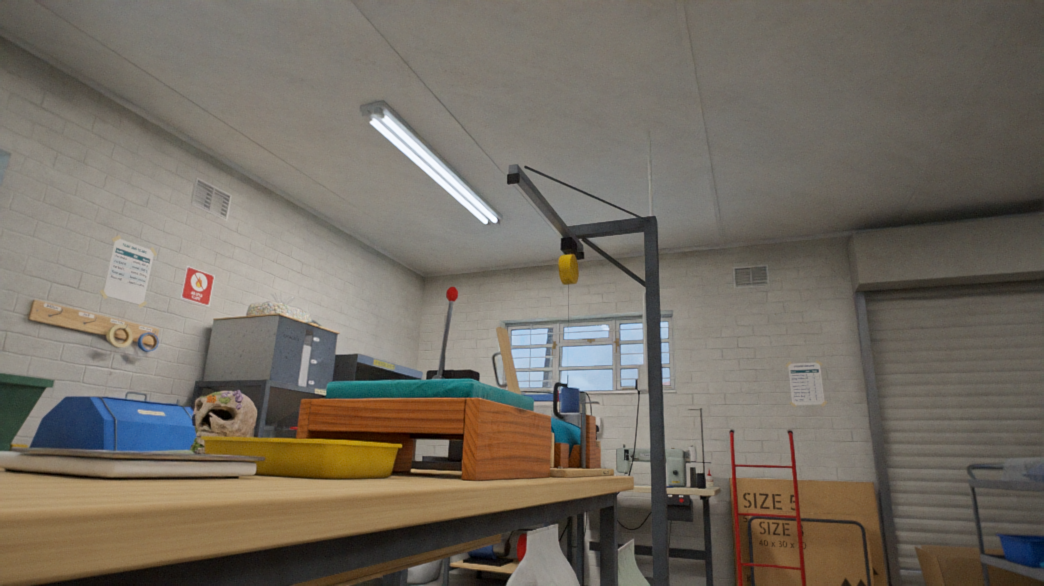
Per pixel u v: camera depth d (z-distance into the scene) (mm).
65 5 2318
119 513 315
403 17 2342
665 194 3809
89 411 2262
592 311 4883
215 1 2283
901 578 3566
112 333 2750
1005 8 2173
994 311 3805
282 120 3100
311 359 3326
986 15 2211
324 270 4293
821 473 3947
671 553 3963
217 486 524
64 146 2671
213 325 3290
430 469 1511
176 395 3111
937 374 3819
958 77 2571
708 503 3800
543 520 1036
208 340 3324
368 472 814
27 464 585
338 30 2425
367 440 1164
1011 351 3703
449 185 3706
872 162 3317
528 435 1086
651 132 3102
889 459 3782
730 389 4312
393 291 5111
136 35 2483
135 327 2910
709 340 4464
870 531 3693
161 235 3099
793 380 4167
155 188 3085
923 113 2843
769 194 3756
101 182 2820
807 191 3696
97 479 550
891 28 2302
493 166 3511
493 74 2676
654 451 2574
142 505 330
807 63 2525
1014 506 3467
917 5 2180
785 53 2469
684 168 3466
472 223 4385
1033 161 3234
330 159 3499
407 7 2289
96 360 2738
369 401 978
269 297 3777
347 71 2686
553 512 1088
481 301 5309
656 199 3885
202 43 2524
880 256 3900
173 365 3108
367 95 2862
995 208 3829
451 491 657
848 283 4203
